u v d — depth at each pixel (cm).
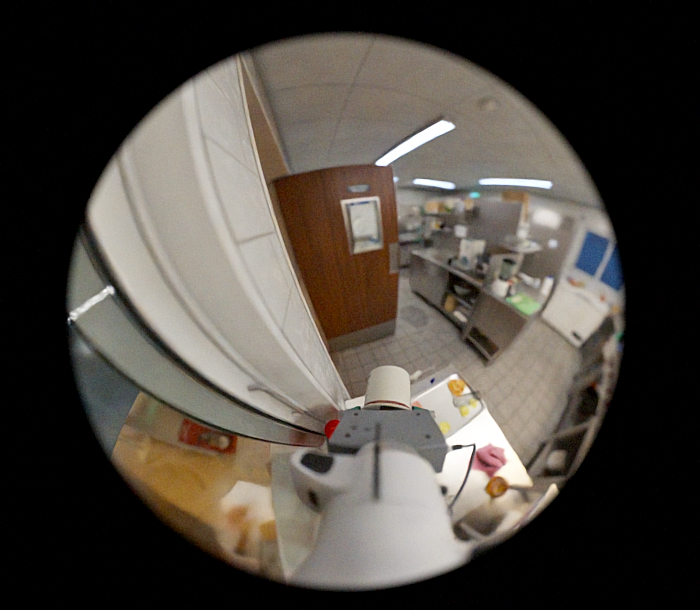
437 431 11.0
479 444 29.9
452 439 36.5
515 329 78.9
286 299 19.3
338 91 20.9
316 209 91.2
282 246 22.4
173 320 6.5
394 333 199.9
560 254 70.4
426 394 56.1
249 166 11.0
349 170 77.5
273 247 18.1
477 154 60.9
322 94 21.8
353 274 131.1
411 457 7.0
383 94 22.4
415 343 177.8
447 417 44.5
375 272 135.0
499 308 97.0
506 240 72.6
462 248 140.4
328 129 51.4
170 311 6.3
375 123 47.6
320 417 31.5
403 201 319.1
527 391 74.4
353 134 60.7
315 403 24.9
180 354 6.6
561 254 68.7
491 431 31.4
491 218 105.5
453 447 9.1
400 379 23.2
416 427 12.7
